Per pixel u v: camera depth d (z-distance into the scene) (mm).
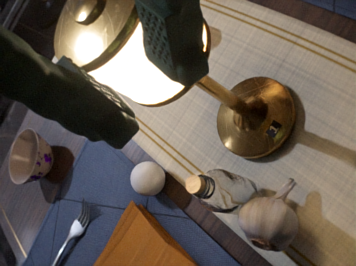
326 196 349
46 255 576
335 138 356
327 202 347
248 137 396
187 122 468
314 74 383
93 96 139
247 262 381
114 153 530
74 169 576
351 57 362
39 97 123
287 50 408
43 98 124
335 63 371
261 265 372
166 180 468
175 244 432
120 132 154
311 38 393
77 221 542
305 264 345
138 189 441
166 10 138
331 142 358
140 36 209
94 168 549
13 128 2264
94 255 510
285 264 356
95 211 528
